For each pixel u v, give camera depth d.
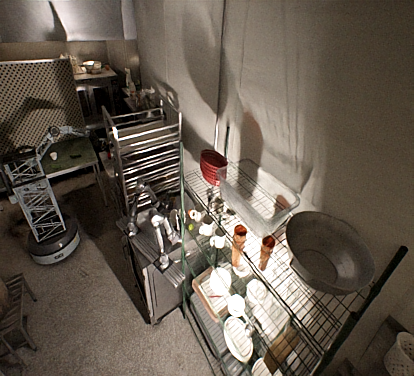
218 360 2.225
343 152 1.018
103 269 2.914
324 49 0.985
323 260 1.052
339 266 1.017
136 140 2.239
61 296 2.628
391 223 0.921
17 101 3.194
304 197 1.261
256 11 1.245
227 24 1.463
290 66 1.146
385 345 0.952
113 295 2.665
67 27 2.978
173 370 2.148
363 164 0.958
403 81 0.787
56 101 3.468
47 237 2.834
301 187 1.263
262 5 1.203
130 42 3.225
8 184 2.408
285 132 1.269
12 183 2.374
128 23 3.107
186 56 1.996
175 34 2.071
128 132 2.365
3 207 3.667
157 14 2.290
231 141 1.723
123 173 2.080
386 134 0.864
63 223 2.890
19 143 3.406
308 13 1.008
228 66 1.551
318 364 0.836
